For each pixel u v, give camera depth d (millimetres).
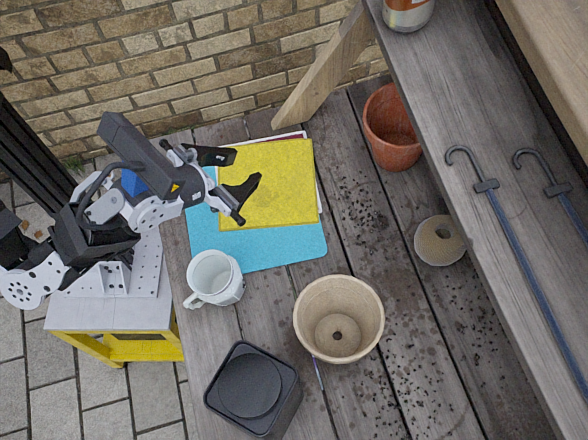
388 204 929
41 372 1821
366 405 803
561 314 579
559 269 598
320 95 955
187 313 883
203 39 1781
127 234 721
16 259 766
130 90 1889
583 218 618
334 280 777
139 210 644
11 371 1834
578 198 628
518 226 621
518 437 772
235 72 1934
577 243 608
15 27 1597
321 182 969
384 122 946
